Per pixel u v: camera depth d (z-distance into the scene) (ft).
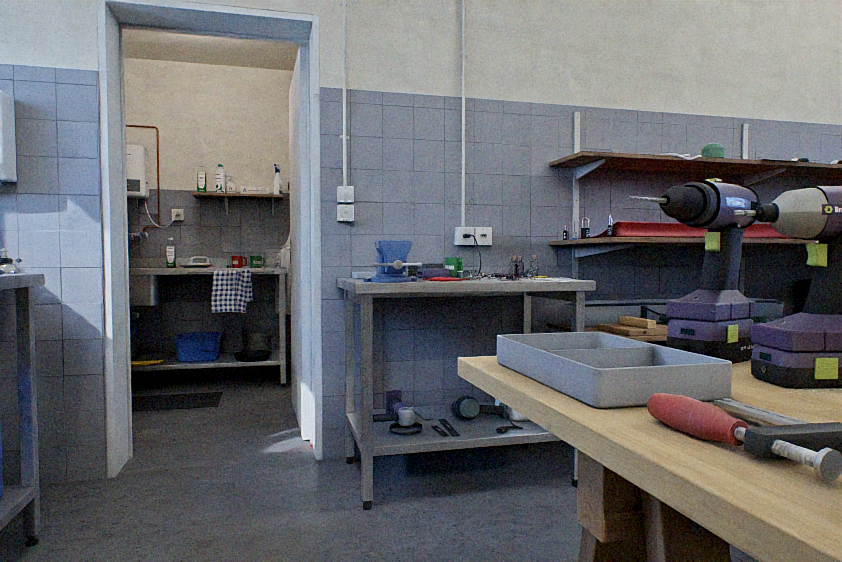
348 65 8.682
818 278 2.198
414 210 9.002
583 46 9.618
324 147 8.621
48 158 7.734
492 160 9.283
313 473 8.288
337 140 8.664
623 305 9.189
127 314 8.766
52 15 7.696
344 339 8.820
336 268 8.743
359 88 8.737
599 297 9.866
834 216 2.093
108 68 7.986
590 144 9.699
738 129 10.412
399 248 6.857
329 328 8.756
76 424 7.957
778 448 1.299
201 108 14.924
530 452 9.195
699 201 2.475
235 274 13.219
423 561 5.870
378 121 8.803
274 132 15.396
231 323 15.338
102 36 7.853
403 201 8.953
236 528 6.591
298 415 10.608
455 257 8.777
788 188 10.740
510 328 9.486
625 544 1.894
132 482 7.952
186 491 7.643
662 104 10.035
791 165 9.451
